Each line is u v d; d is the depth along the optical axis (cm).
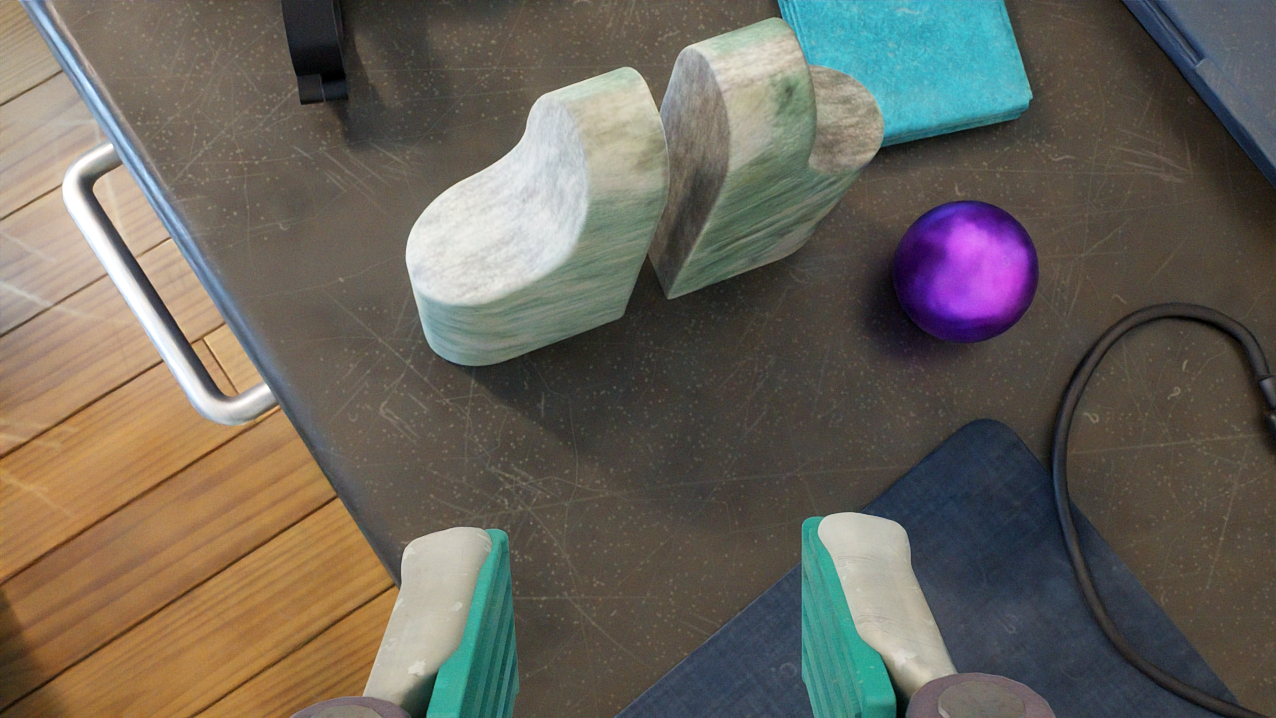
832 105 37.7
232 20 45.4
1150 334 46.6
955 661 43.8
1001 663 43.9
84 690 111.3
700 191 35.7
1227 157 48.0
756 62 30.9
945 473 44.8
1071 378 46.1
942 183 46.9
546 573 43.3
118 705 111.4
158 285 117.5
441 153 45.4
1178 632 44.6
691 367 44.9
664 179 31.6
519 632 42.9
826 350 45.5
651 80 46.5
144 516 114.1
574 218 32.5
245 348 44.3
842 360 45.4
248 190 44.5
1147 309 46.3
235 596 113.7
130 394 115.7
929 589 44.1
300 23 41.6
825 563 18.2
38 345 115.7
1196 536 45.6
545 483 43.8
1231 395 46.5
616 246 35.1
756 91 30.9
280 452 116.1
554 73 46.2
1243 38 46.5
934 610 44.0
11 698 110.7
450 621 17.0
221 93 45.0
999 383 45.8
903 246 43.6
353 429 43.5
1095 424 45.9
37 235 117.3
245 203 44.4
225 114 44.9
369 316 44.2
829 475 44.7
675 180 37.9
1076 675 44.1
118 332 116.5
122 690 111.6
